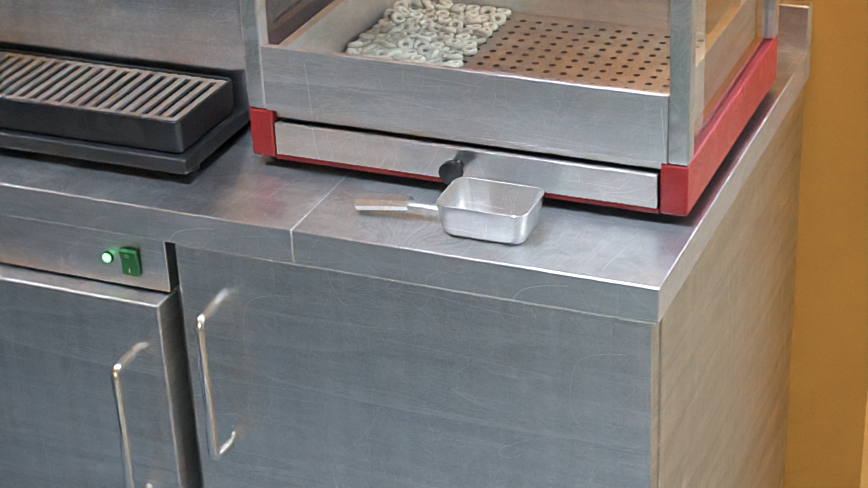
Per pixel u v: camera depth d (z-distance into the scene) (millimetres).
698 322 2061
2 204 2150
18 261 2191
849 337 2554
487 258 1935
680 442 2066
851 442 2626
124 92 2178
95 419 2221
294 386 2113
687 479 2124
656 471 1993
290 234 2011
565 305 1916
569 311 1927
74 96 2173
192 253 2085
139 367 2157
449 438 2061
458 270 1948
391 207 2014
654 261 1915
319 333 2066
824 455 2652
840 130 2426
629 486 1996
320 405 2111
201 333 2078
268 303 2075
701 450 2168
